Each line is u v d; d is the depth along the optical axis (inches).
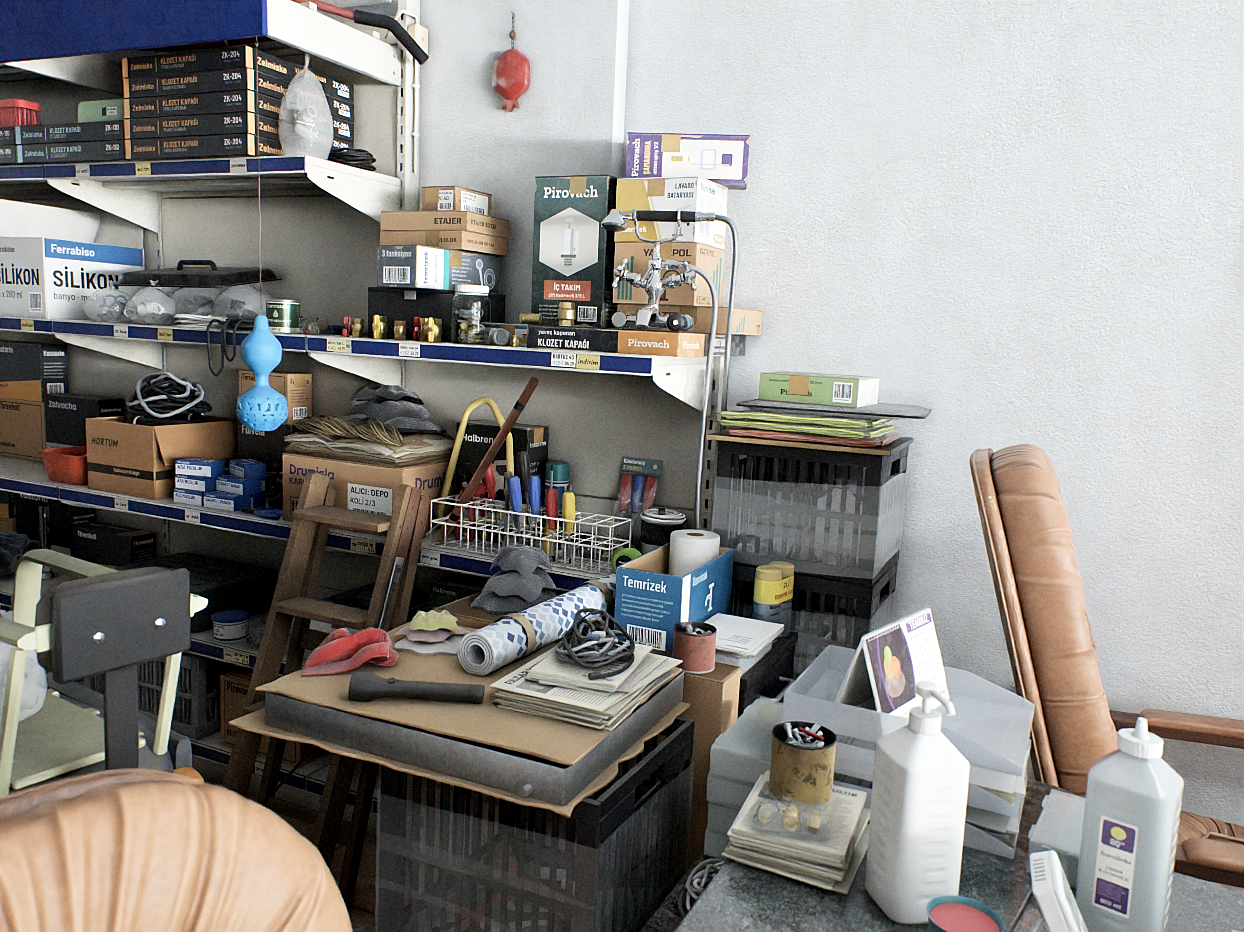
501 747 55.52
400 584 92.27
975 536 88.96
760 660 76.20
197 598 50.19
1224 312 78.72
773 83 92.89
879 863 44.47
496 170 104.79
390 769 61.17
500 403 105.13
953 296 87.63
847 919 43.60
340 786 86.91
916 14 86.63
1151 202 80.15
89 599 44.90
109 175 107.47
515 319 105.72
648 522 91.36
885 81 88.35
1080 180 82.24
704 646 69.56
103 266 121.77
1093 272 82.50
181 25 93.45
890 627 54.68
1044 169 83.35
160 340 106.57
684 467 96.14
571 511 87.15
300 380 114.65
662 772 62.85
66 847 28.70
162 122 101.74
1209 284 78.97
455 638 71.65
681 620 74.98
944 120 86.47
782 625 78.29
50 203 134.43
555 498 88.46
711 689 68.80
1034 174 83.72
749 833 47.13
